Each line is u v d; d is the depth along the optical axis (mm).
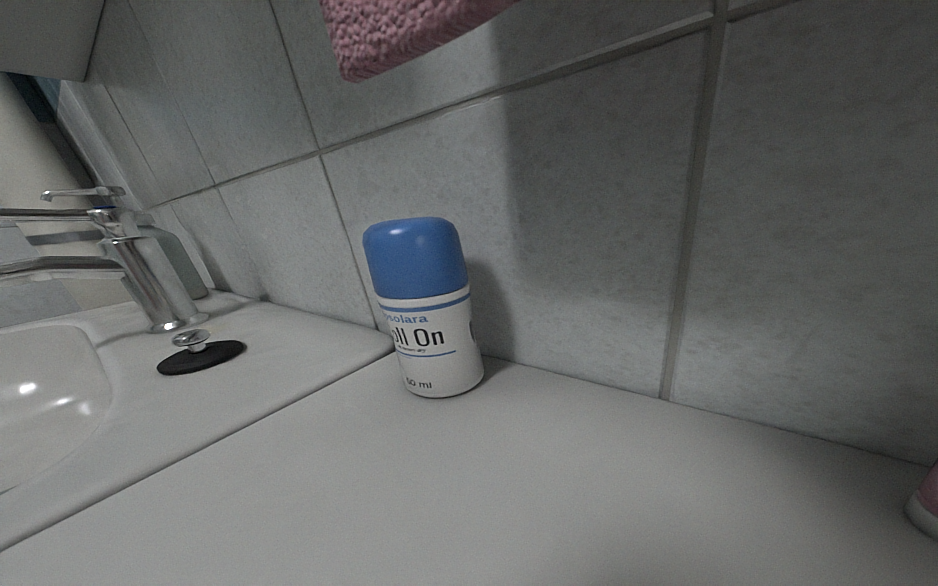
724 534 82
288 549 89
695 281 112
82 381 386
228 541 92
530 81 115
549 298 150
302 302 323
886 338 90
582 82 105
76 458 134
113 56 326
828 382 102
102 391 383
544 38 106
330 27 76
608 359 146
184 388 185
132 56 299
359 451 122
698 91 91
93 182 709
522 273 152
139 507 107
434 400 150
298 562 85
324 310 301
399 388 163
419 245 118
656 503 91
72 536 99
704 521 85
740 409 122
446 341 138
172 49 250
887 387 95
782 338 104
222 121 255
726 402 124
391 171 172
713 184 97
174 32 238
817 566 73
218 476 117
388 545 87
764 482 94
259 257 337
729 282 106
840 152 80
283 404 162
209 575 84
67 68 381
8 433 337
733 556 77
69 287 644
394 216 187
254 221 304
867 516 83
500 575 78
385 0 66
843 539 78
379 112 159
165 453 132
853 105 76
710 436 113
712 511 88
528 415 133
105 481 120
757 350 110
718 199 98
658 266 116
